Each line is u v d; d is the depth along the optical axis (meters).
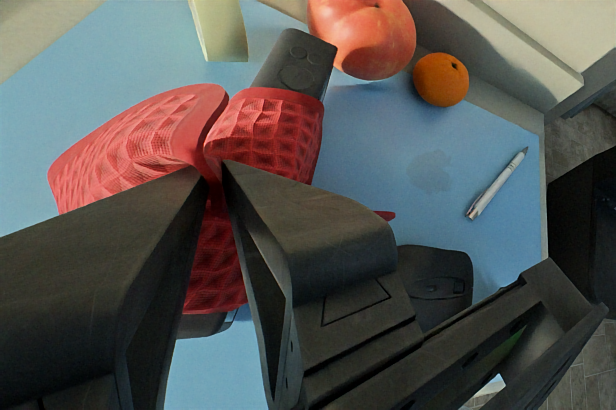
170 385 0.140
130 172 0.080
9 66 0.144
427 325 0.197
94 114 0.155
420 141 0.284
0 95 0.138
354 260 0.059
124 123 0.088
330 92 0.243
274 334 0.070
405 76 0.301
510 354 0.087
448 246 0.263
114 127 0.093
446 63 0.281
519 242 0.322
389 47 0.229
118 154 0.079
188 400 0.141
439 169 0.287
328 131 0.230
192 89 0.097
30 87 0.144
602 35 0.350
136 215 0.056
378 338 0.054
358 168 0.235
